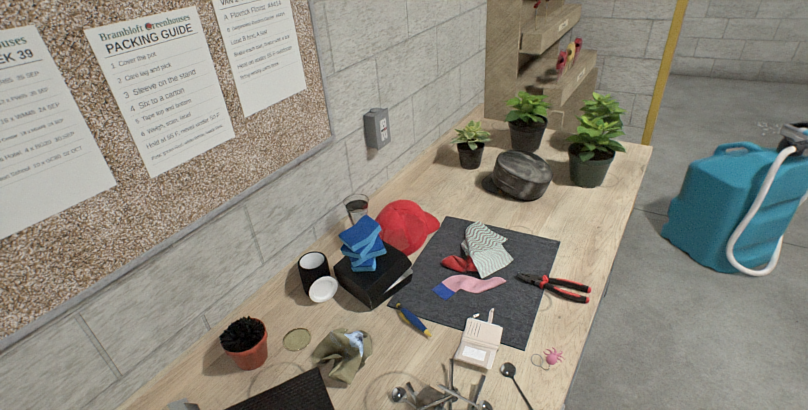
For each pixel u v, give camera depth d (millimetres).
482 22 2027
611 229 1444
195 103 911
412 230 1379
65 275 787
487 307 1202
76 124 741
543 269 1308
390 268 1215
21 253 724
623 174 1717
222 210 1033
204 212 998
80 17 712
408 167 1731
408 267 1257
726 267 2402
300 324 1208
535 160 1635
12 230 704
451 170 1843
